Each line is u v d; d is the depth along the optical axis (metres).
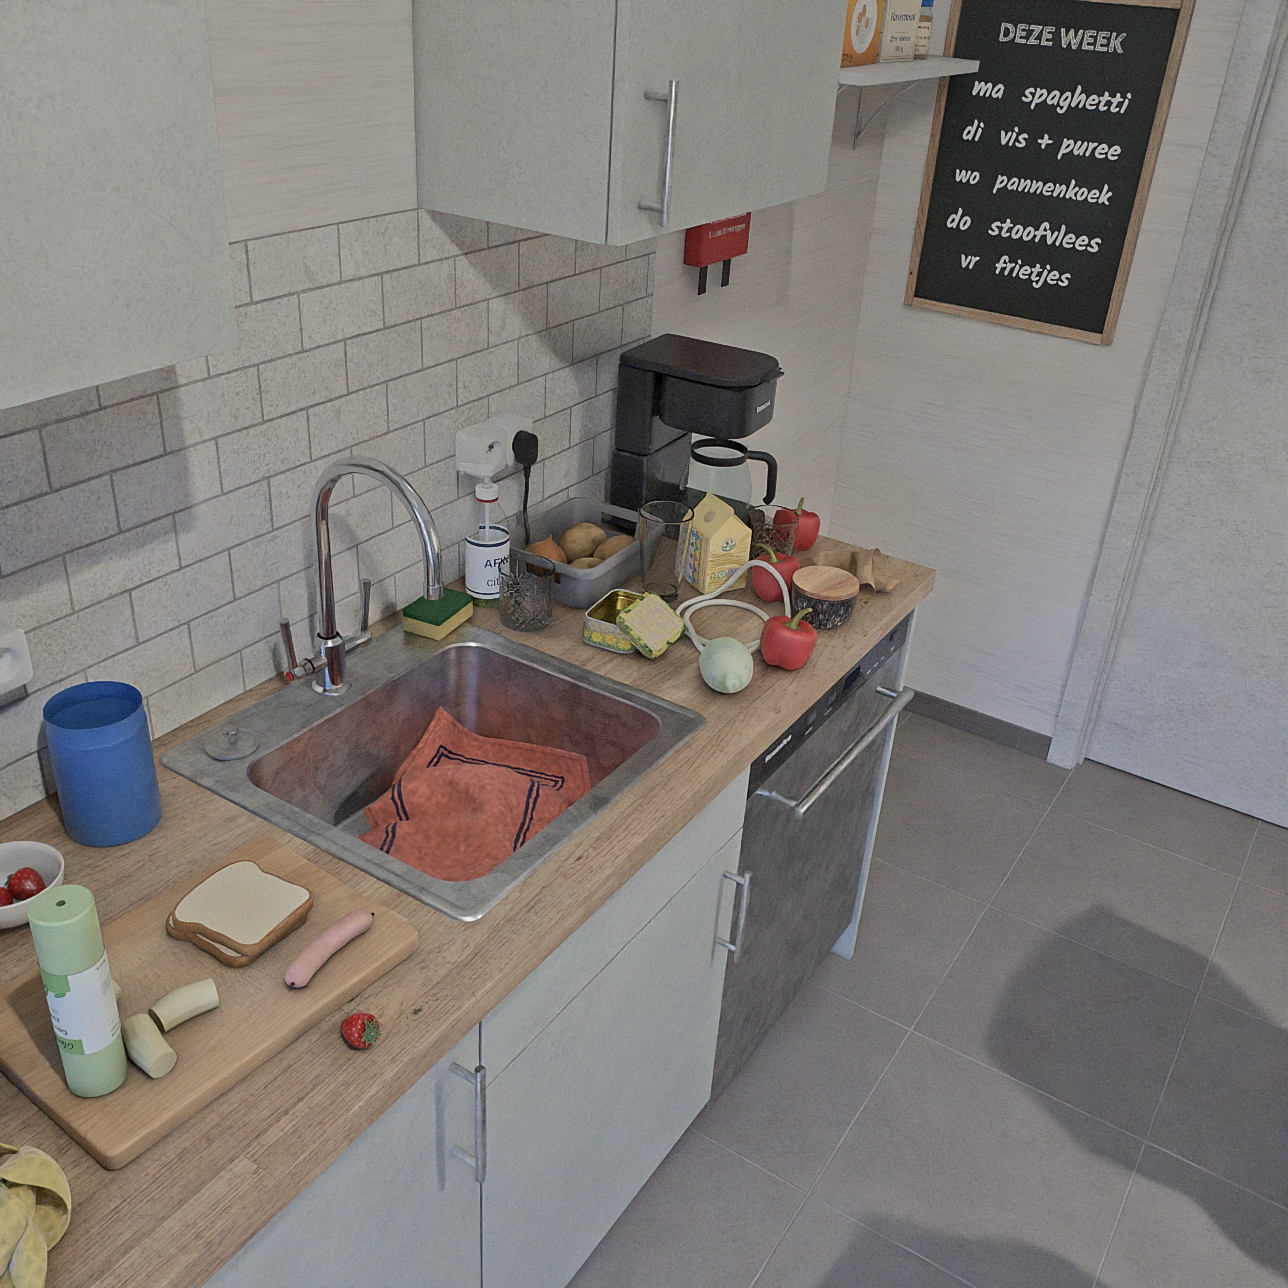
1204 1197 2.183
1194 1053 2.472
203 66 1.001
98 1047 1.072
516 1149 1.510
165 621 1.563
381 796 1.729
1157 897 2.881
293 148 1.513
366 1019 1.181
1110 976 2.646
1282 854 3.051
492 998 1.289
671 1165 2.173
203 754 1.584
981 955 2.678
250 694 1.716
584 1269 1.994
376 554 1.863
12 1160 1.006
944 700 3.448
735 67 1.673
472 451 1.924
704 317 2.492
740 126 1.731
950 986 2.592
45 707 1.381
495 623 1.932
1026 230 2.840
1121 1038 2.495
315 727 1.662
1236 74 2.513
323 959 1.240
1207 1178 2.217
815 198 2.744
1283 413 2.772
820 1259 2.035
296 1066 1.169
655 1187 2.133
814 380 3.047
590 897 1.413
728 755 1.658
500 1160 1.482
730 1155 2.198
